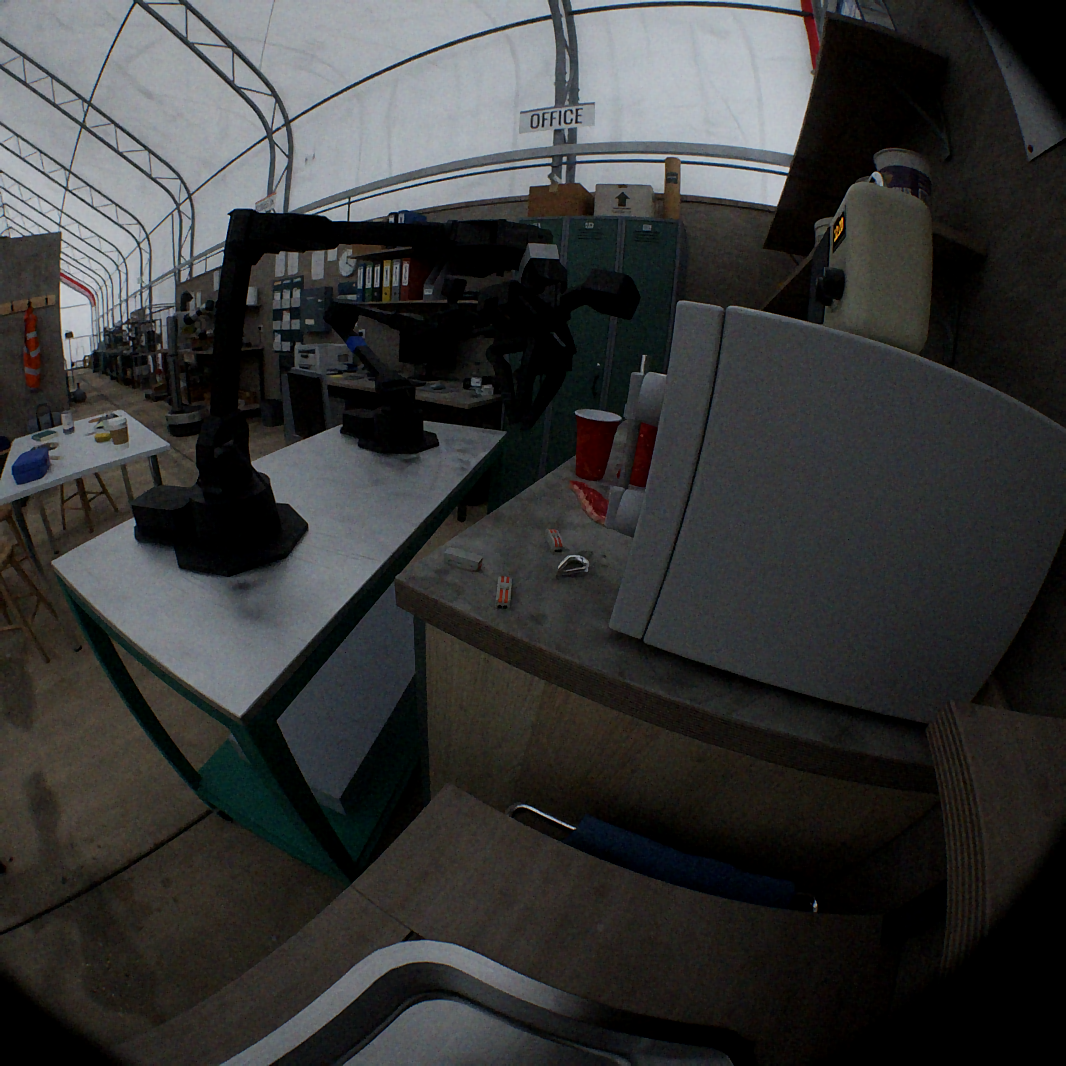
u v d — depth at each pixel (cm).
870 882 12.8
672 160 156.9
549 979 12.1
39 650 90.5
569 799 35.1
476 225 39.8
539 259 38.2
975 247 17.1
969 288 21.7
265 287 408.2
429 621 37.6
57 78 179.5
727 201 164.7
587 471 66.0
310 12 203.1
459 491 80.7
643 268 169.1
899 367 14.5
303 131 355.2
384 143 311.0
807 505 20.0
